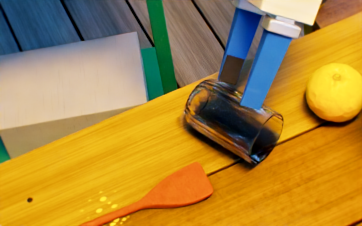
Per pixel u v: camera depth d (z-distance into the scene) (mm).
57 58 1836
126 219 1012
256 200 1010
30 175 1063
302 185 1016
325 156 1037
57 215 1025
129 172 1051
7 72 1827
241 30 1027
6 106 1772
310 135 1057
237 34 1027
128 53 1824
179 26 2199
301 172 1027
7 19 2293
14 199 1044
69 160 1070
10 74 1822
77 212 1025
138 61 1808
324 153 1039
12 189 1053
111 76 1792
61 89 1784
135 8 2251
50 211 1029
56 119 1740
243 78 1119
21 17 2273
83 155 1073
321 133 1057
